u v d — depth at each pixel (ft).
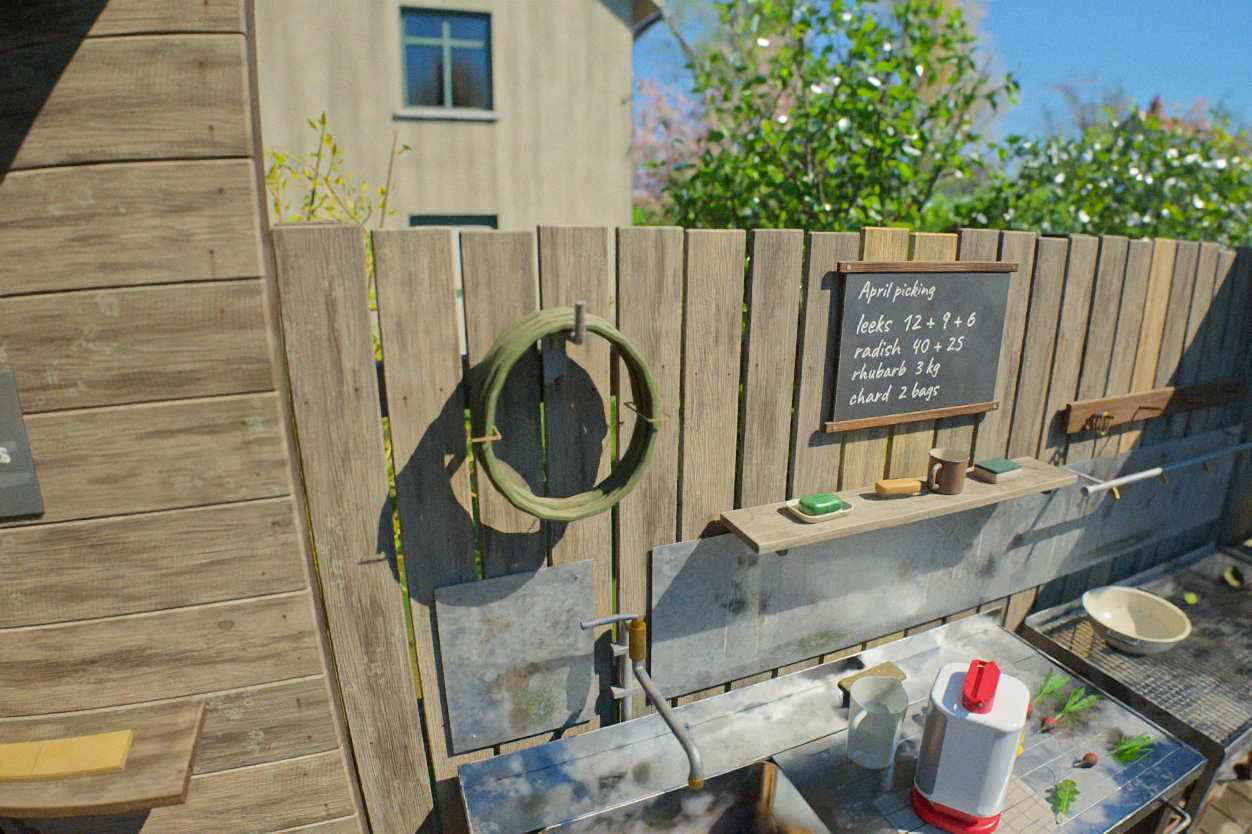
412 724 3.797
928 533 5.052
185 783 2.512
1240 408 6.803
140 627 2.798
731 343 3.970
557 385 3.611
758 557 4.444
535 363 3.526
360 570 3.446
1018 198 11.049
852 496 4.476
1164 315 5.685
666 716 3.530
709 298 3.834
